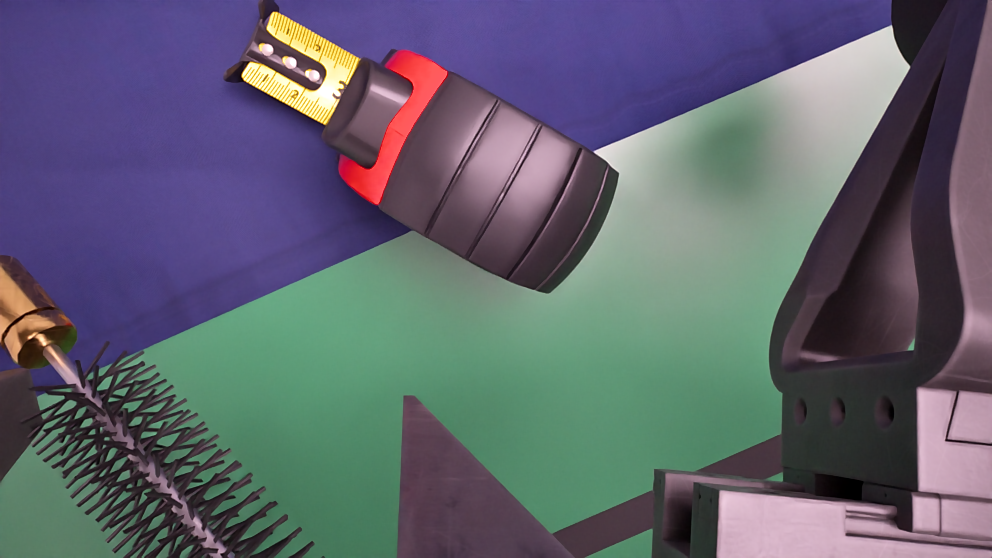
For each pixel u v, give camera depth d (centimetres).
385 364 25.1
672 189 24.5
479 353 25.1
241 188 24.1
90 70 23.5
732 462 25.8
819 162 24.5
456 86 17.1
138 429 9.5
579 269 24.8
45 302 10.5
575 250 18.3
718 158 24.4
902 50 16.1
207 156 24.0
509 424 25.4
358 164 18.6
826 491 10.9
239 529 9.3
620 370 25.3
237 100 23.8
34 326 10.1
